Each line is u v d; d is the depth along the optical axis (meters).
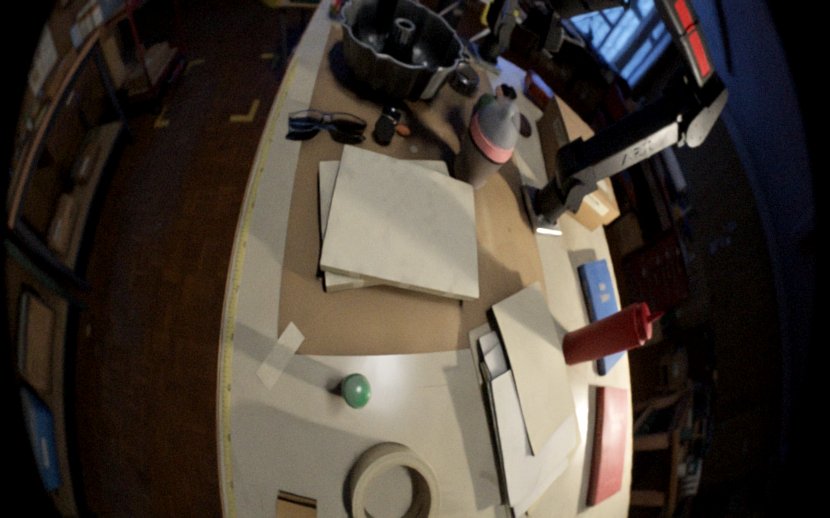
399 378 0.291
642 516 1.128
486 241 0.402
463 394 0.309
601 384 0.401
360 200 0.304
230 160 1.048
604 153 0.297
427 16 0.454
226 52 1.260
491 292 0.373
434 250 0.316
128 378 0.521
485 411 0.309
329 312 0.289
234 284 0.256
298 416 0.239
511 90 0.576
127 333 0.578
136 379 0.547
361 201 0.304
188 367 0.705
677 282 1.303
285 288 0.279
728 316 1.391
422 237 0.316
